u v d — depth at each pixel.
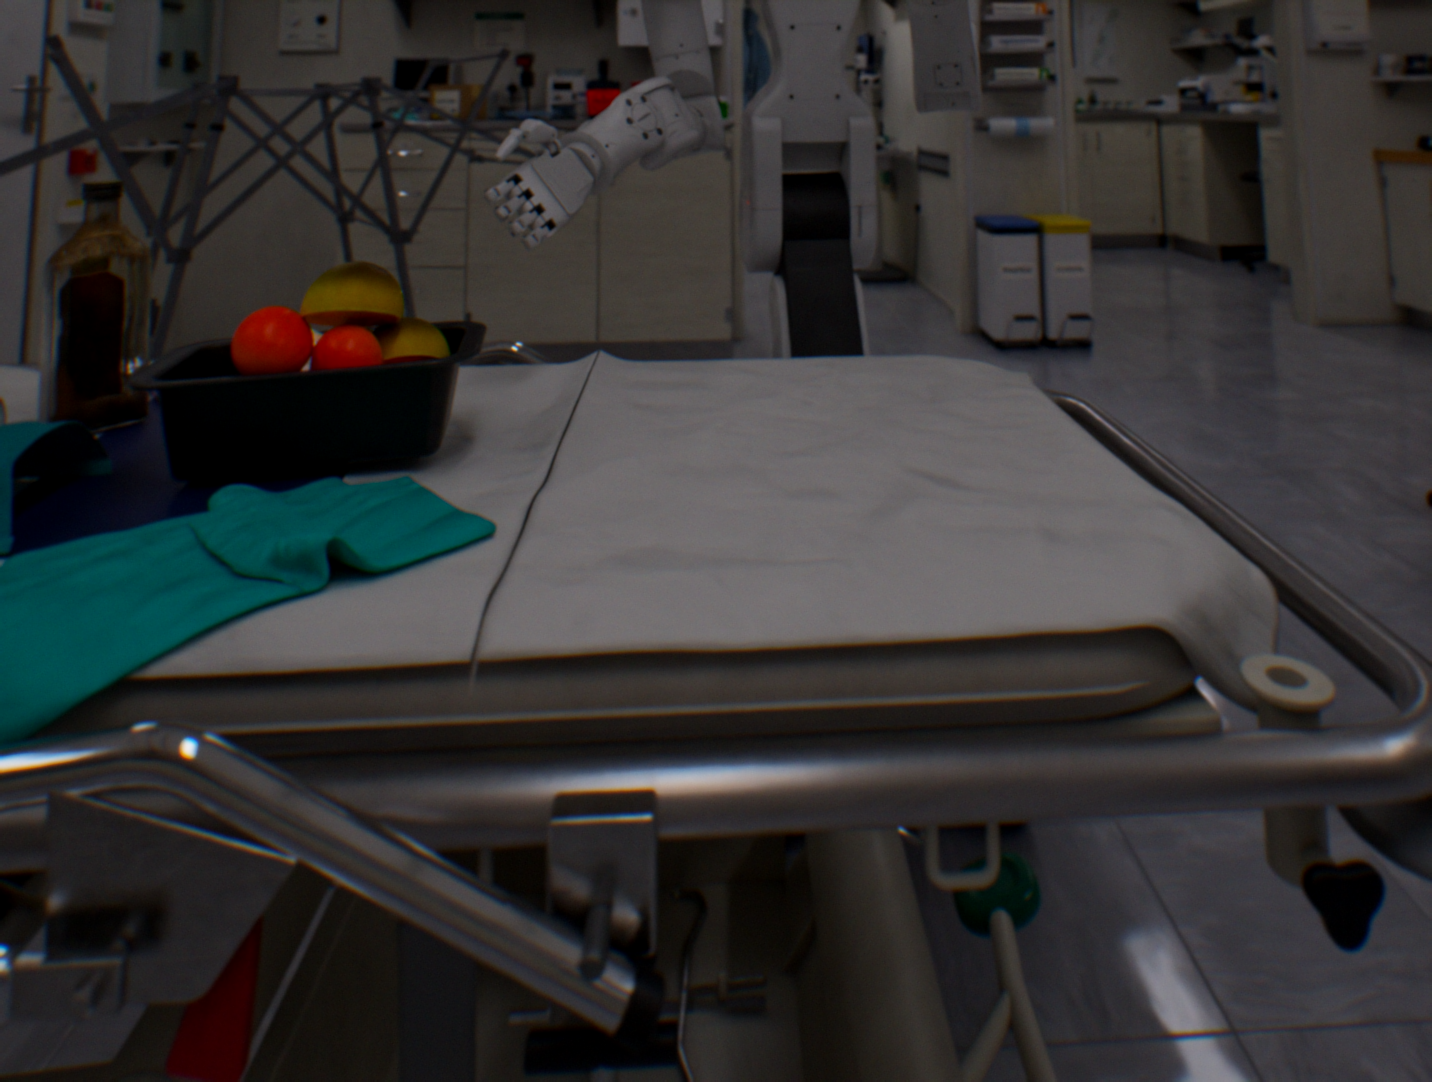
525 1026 0.829
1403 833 0.527
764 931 0.922
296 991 0.734
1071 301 3.870
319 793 0.450
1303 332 4.103
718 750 0.540
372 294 0.781
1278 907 1.166
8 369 1.057
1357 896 0.501
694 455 0.795
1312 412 3.037
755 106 1.534
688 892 0.961
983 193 4.218
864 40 6.601
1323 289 4.251
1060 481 0.738
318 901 0.790
